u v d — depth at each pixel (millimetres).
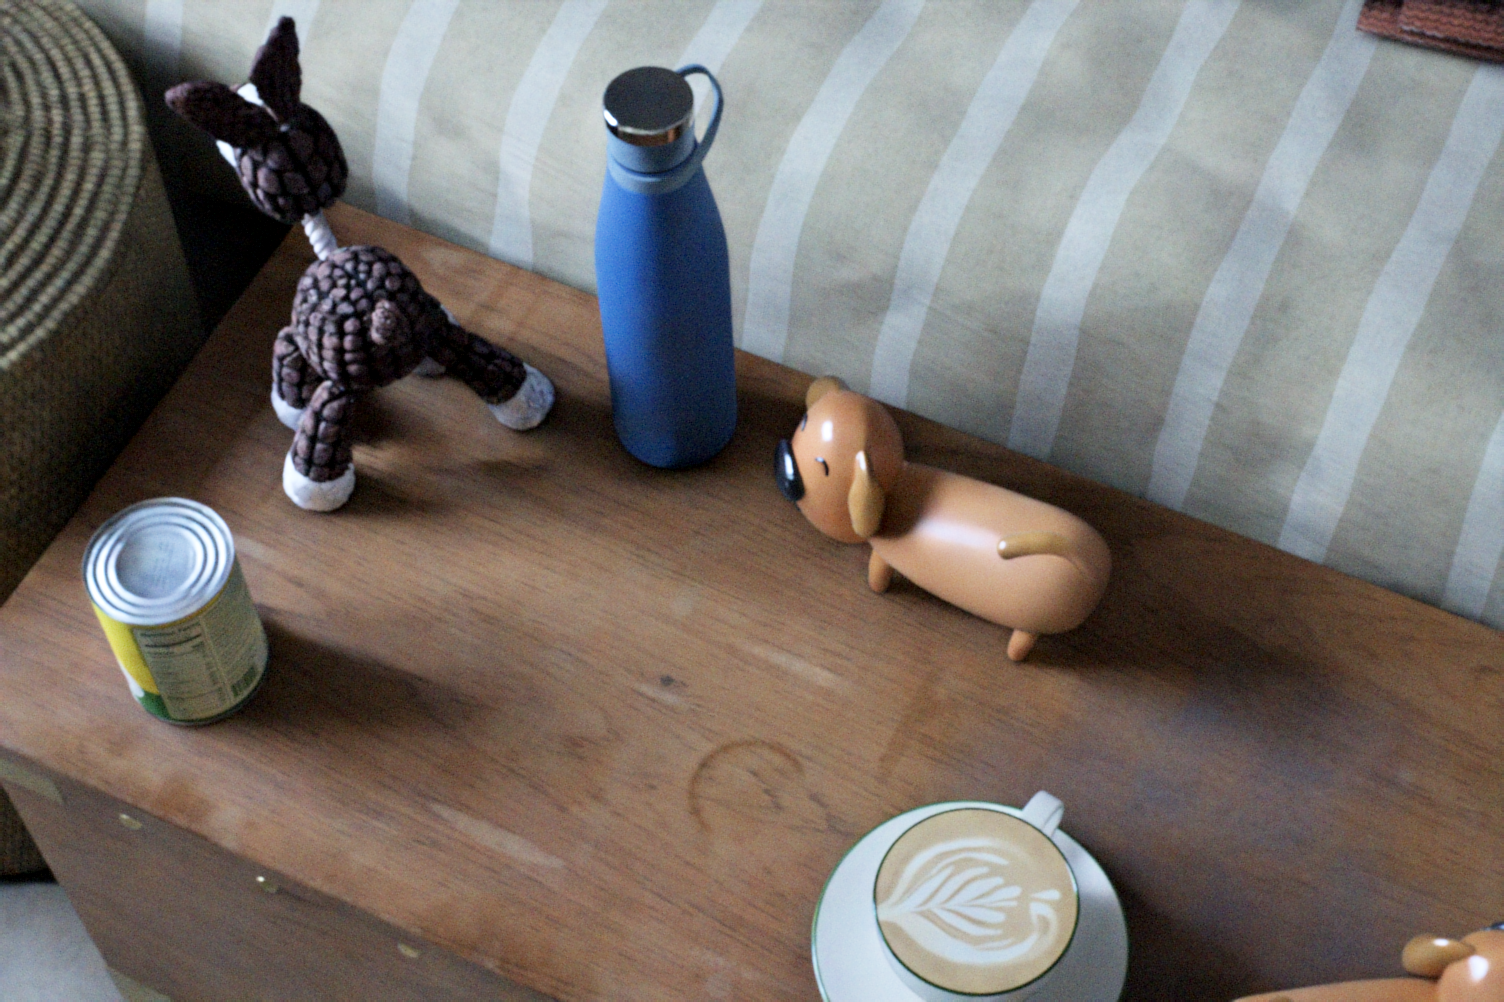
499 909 1264
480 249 1545
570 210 1494
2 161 1407
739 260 1462
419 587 1374
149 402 1503
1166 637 1345
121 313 1435
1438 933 1149
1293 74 1456
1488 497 1343
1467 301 1360
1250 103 1445
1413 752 1303
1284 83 1450
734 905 1263
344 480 1384
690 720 1323
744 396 1442
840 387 1322
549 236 1515
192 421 1441
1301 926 1249
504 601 1368
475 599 1369
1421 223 1393
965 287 1415
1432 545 1363
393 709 1331
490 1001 1327
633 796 1298
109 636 1278
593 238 1499
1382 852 1271
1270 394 1369
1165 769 1300
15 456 1412
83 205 1412
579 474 1414
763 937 1252
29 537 1466
